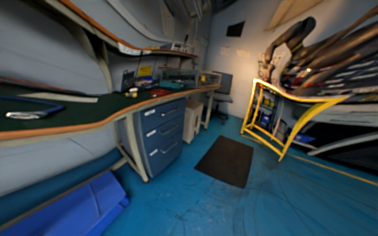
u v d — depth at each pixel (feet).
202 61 7.102
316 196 2.487
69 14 1.243
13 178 1.940
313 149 4.185
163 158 2.711
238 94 7.237
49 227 1.297
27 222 1.367
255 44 4.799
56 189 1.928
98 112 0.975
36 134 0.616
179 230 1.449
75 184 1.950
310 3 3.821
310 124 4.748
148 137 2.002
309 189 2.606
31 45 1.632
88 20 1.268
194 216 1.748
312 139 4.205
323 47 2.845
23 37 1.611
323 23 3.924
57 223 1.305
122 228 1.442
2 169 1.856
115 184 1.587
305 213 2.073
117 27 2.063
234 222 1.643
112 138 3.036
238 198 2.325
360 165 3.836
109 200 1.385
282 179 2.733
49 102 1.052
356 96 4.181
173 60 4.708
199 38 5.336
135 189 2.061
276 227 1.730
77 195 1.475
